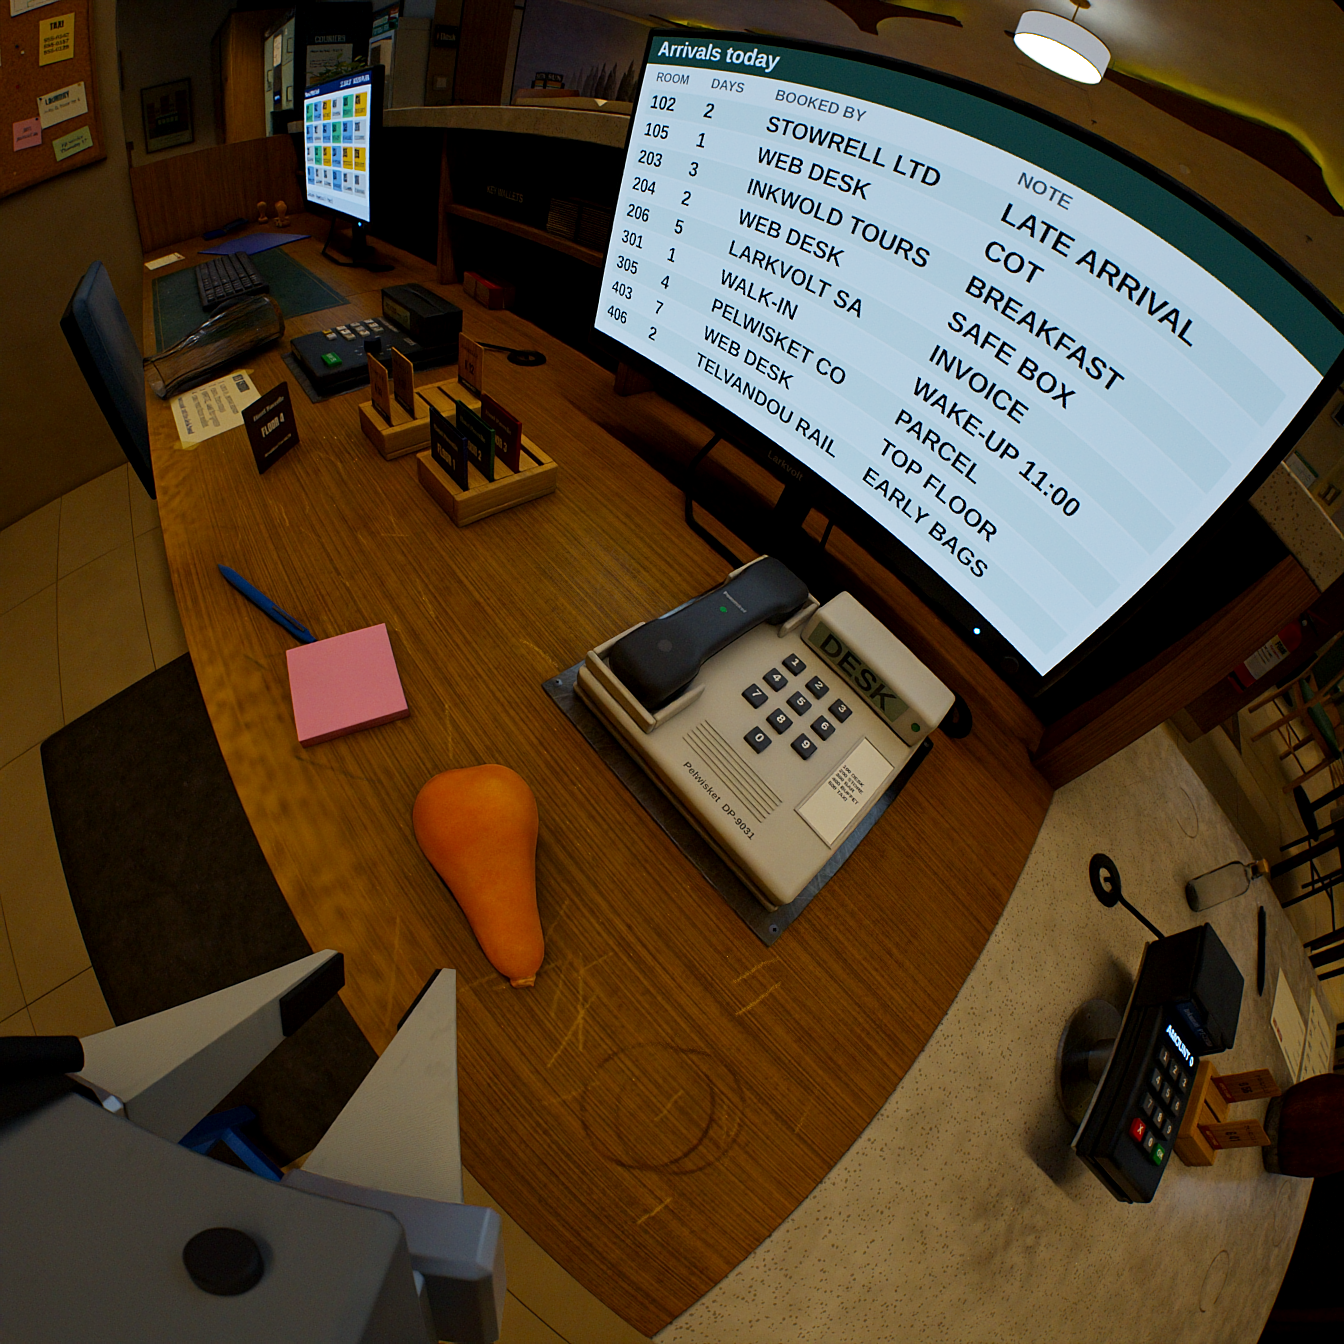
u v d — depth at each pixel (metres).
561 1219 0.186
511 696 0.362
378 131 0.581
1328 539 0.149
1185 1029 0.199
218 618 0.347
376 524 0.432
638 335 0.449
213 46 1.848
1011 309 0.219
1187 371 0.157
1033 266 0.195
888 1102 0.242
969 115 0.163
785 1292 0.166
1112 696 0.346
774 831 0.306
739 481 0.568
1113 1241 0.157
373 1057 0.740
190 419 0.483
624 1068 0.242
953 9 1.466
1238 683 1.336
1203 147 1.149
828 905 0.315
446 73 1.643
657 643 0.332
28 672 0.939
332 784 0.301
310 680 0.326
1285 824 1.595
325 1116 0.653
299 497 0.436
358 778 0.307
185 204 0.952
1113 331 0.180
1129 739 0.329
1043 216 0.173
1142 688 0.307
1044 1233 0.175
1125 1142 0.157
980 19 1.429
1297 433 0.119
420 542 0.428
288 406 0.442
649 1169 0.209
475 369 0.498
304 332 0.644
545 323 0.753
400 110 0.610
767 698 0.357
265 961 0.785
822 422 0.361
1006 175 0.173
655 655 0.327
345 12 1.426
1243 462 0.152
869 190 0.237
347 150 0.655
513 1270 0.554
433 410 0.411
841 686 0.381
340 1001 0.783
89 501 1.312
